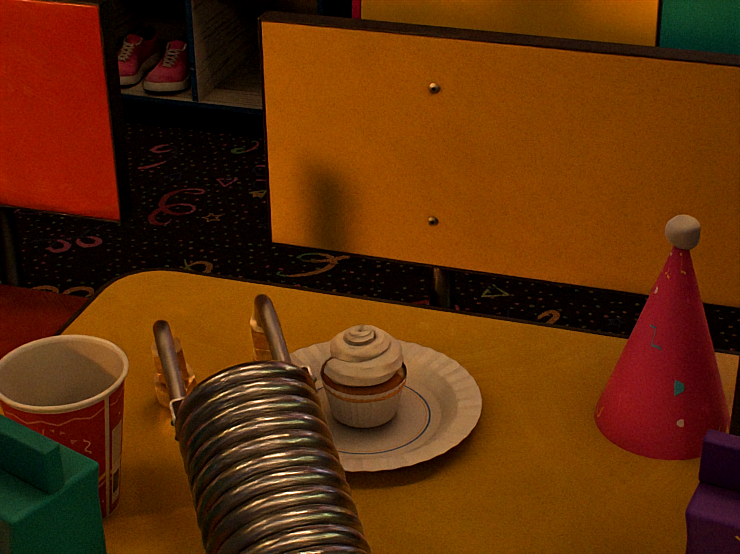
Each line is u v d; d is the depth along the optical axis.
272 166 1.609
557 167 1.499
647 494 0.974
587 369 1.117
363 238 1.616
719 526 0.715
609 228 1.514
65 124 1.670
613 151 1.471
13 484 0.745
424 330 1.173
